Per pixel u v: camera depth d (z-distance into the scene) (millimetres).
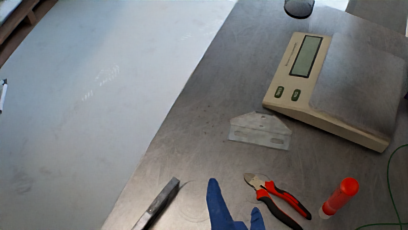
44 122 1839
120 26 2158
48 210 1607
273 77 857
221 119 804
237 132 788
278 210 689
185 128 794
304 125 795
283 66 836
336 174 738
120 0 2274
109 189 1663
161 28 2142
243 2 981
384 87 753
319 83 758
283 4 978
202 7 2225
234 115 808
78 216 1597
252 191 724
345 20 951
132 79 1964
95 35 2128
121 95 1914
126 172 1705
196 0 2257
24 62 2043
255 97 830
